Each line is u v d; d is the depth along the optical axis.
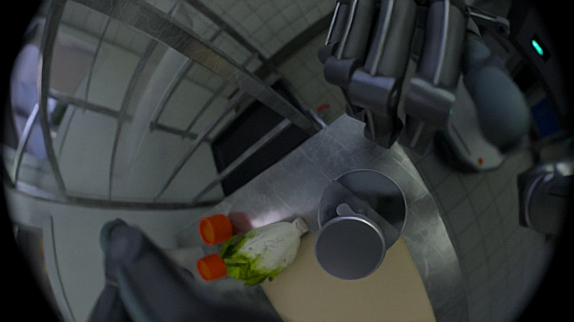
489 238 0.395
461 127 0.515
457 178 0.652
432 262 0.139
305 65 1.348
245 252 0.206
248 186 0.322
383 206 0.161
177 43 0.123
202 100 1.187
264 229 0.230
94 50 0.385
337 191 0.188
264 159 0.692
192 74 1.140
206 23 0.849
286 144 0.652
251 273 0.199
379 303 0.158
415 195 0.180
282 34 1.208
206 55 0.154
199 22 0.815
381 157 0.215
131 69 0.644
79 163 0.251
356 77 0.063
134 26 0.079
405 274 0.156
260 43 1.204
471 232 0.507
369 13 0.062
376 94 0.057
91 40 0.342
